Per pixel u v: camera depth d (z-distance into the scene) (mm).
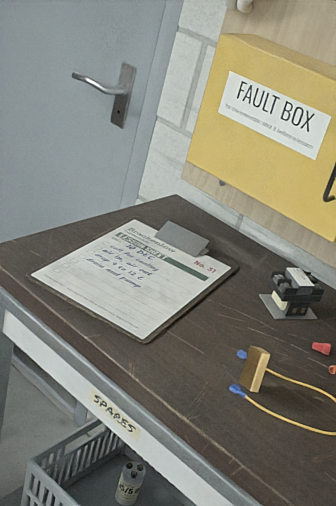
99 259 1085
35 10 1603
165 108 1389
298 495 751
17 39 1676
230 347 968
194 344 955
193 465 836
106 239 1146
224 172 1136
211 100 1115
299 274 1076
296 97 1008
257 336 1008
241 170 1112
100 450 1494
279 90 1024
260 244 1276
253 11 1126
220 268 1151
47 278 1003
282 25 1096
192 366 910
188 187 1405
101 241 1136
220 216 1368
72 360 952
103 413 980
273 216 1210
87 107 1568
